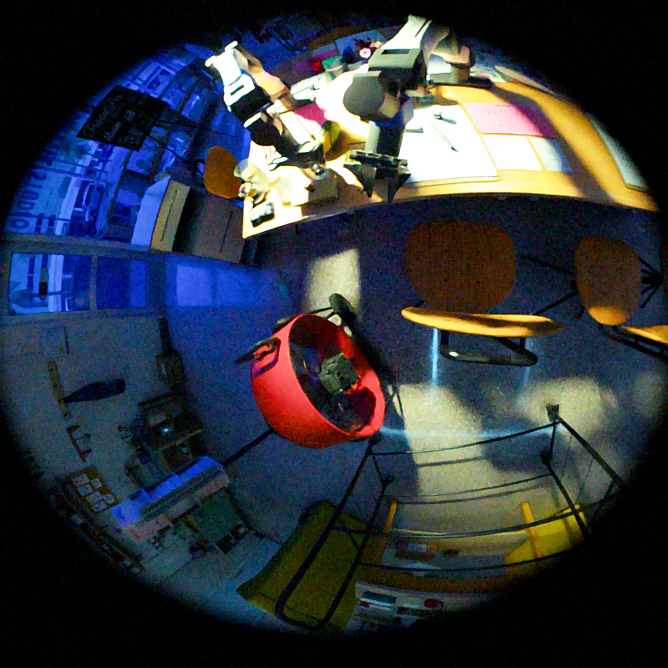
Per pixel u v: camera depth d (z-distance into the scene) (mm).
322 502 1596
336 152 456
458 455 1070
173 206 768
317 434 628
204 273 1859
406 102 155
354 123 420
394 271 1156
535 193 281
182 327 2136
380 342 1233
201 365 2034
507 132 260
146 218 767
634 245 426
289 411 619
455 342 1056
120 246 1671
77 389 1175
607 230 529
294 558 888
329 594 602
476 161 318
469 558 953
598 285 389
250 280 1598
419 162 374
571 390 745
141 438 1707
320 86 428
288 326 784
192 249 987
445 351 354
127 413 1681
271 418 658
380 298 1207
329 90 421
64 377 1059
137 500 484
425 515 1173
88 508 701
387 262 1166
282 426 649
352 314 1161
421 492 1184
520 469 872
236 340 1732
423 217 1046
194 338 2035
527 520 643
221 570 1384
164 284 2290
